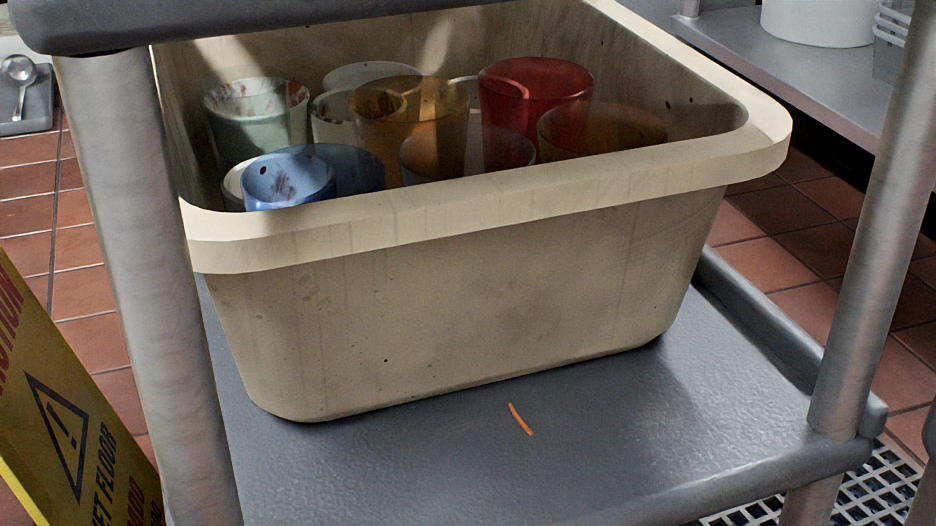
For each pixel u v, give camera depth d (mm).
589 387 612
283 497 531
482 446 566
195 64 884
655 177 499
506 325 567
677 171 502
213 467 404
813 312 1495
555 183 480
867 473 1123
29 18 278
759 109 559
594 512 521
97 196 325
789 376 620
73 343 1436
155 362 364
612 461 554
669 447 564
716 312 682
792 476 556
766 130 533
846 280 521
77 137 315
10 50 2365
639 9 2080
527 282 549
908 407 1301
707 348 646
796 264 1616
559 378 620
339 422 585
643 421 584
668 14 2113
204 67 890
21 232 1726
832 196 1825
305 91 867
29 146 2045
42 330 852
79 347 1428
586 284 568
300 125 854
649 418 586
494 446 566
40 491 731
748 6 2092
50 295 1552
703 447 563
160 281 346
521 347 585
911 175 467
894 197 476
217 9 295
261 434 576
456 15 952
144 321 353
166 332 358
